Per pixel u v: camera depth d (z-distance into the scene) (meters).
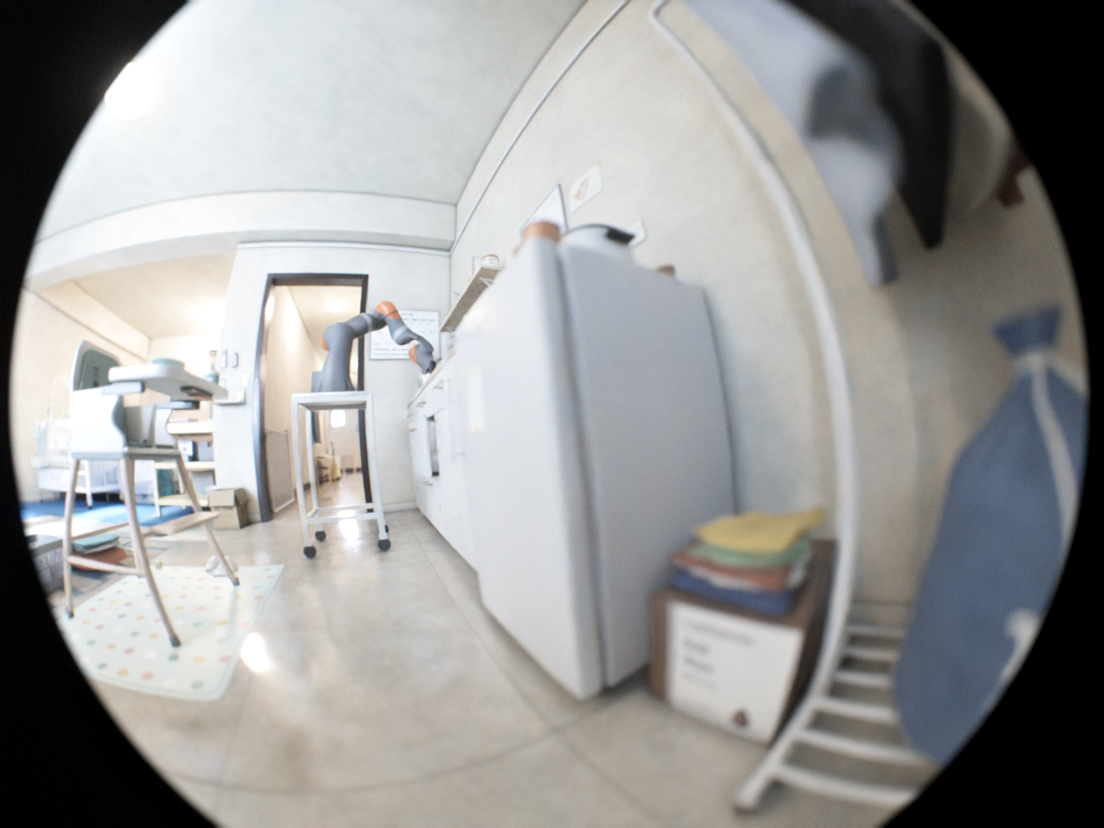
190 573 0.698
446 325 2.371
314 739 0.252
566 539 0.434
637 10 0.679
